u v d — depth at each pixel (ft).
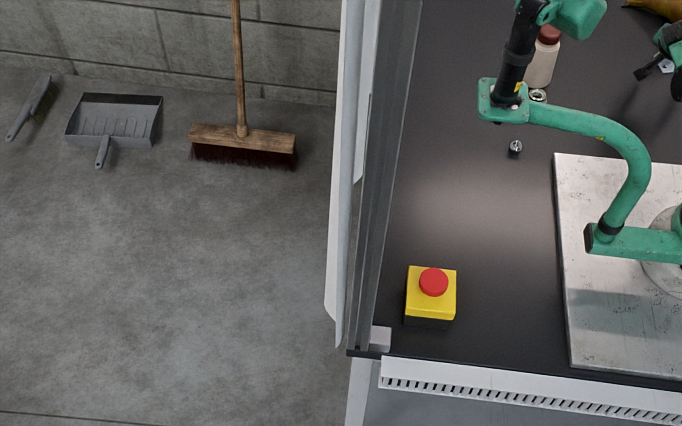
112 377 5.902
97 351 6.020
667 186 3.860
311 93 7.556
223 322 6.217
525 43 2.505
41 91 7.326
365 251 2.581
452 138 4.047
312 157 7.296
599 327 3.369
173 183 7.019
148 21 6.996
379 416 5.071
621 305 3.441
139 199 6.893
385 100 1.963
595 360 3.275
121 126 7.371
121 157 7.163
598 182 3.852
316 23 6.783
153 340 6.095
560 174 3.870
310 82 7.426
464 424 5.074
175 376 5.929
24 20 7.177
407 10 1.681
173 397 5.832
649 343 3.338
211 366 5.991
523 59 2.556
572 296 3.453
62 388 5.836
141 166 7.114
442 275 3.243
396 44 1.796
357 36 1.835
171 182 7.025
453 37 4.516
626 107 4.247
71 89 7.628
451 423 5.072
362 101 3.351
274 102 7.691
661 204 3.791
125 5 6.881
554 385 3.264
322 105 7.688
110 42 7.280
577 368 3.306
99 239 6.622
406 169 3.904
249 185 7.055
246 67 7.350
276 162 7.035
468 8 4.675
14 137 6.961
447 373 3.265
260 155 7.000
